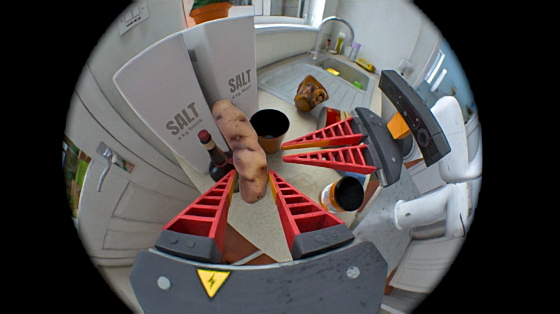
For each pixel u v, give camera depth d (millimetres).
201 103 153
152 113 97
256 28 304
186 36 92
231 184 109
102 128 106
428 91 746
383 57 580
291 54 609
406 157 118
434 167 583
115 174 191
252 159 127
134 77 52
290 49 567
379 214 292
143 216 372
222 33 97
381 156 114
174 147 154
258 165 128
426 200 165
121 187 226
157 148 340
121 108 149
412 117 70
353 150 128
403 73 527
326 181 273
